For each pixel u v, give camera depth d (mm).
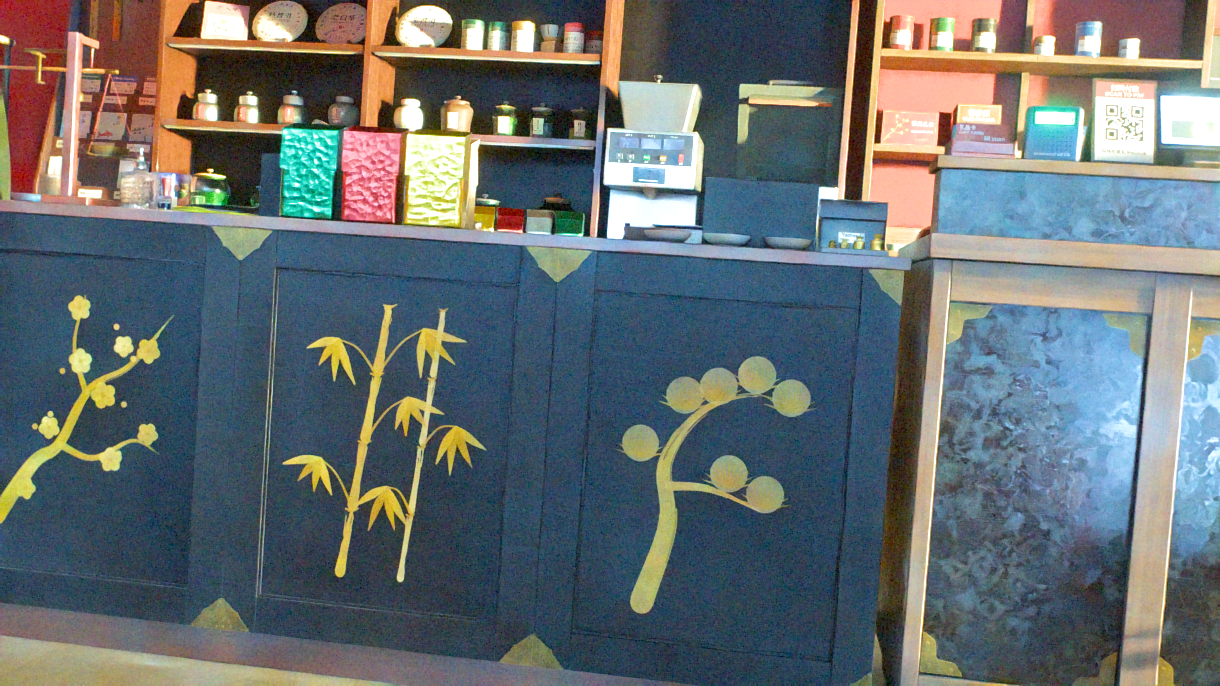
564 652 2212
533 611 2219
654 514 2185
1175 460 1986
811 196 2237
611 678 2217
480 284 2217
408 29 4018
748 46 3987
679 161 3684
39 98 4392
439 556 2250
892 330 2104
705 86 4013
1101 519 2021
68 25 4283
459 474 2239
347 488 2273
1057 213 1998
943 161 2012
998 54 3666
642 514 2189
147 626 2355
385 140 2258
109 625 2367
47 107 4388
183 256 2301
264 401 2285
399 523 2260
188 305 2310
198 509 2313
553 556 2209
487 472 2231
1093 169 1976
